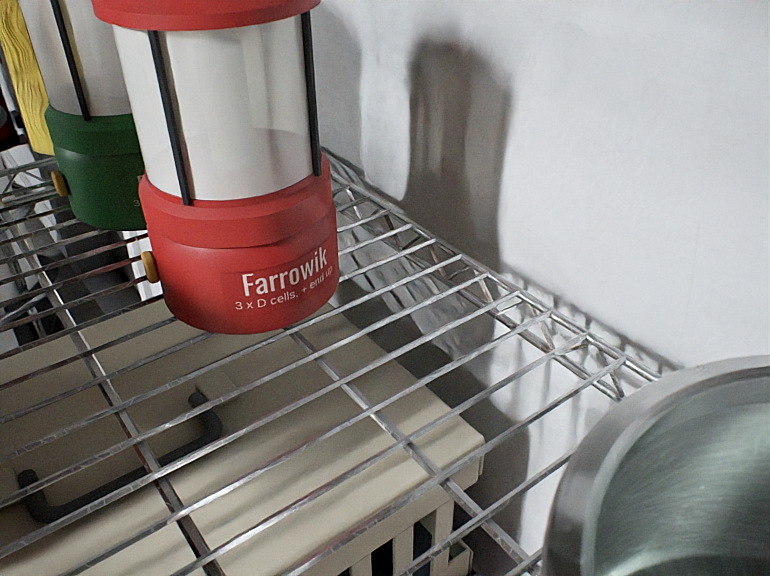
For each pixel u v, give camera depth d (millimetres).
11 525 408
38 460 450
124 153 426
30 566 386
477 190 453
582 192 379
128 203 444
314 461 445
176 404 491
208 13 268
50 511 402
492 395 526
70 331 374
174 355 536
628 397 187
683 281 346
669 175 331
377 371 517
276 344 545
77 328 376
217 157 309
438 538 489
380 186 550
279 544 395
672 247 344
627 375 401
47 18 385
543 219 412
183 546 395
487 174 439
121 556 390
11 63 865
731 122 297
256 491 426
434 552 257
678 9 298
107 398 336
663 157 330
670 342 367
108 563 386
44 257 1762
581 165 373
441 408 484
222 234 327
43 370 347
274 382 508
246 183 319
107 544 397
